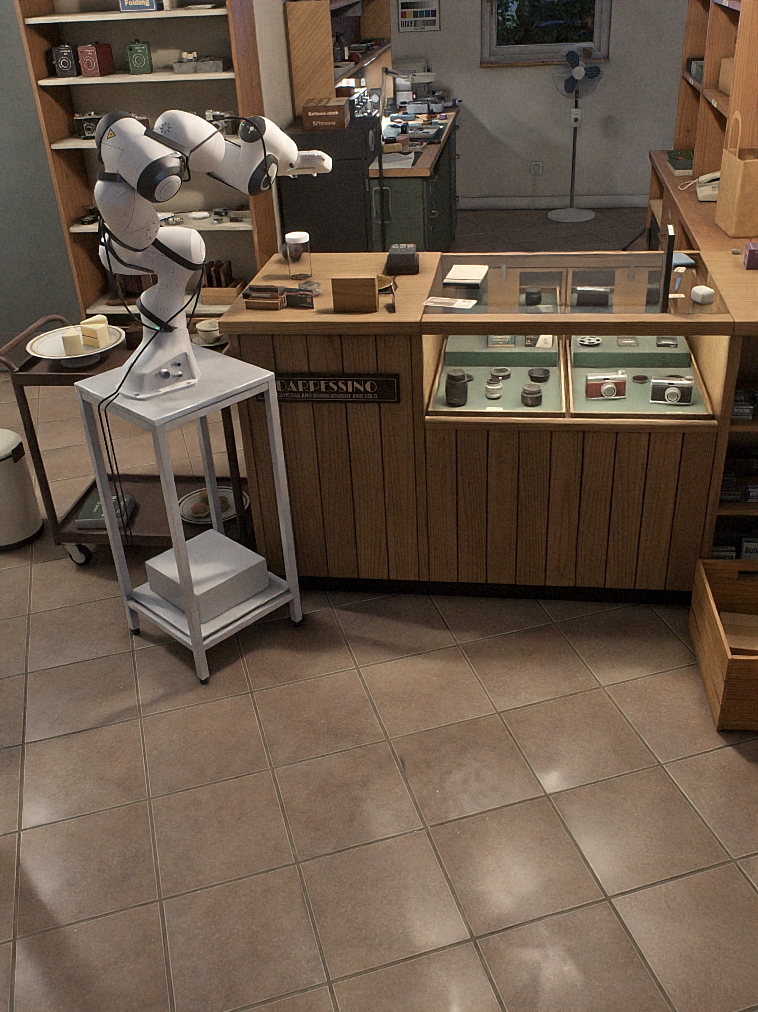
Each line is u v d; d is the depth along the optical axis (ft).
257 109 12.944
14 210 14.523
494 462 8.926
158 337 7.892
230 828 7.410
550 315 8.224
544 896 6.748
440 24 22.226
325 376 8.688
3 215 14.587
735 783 7.555
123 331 10.028
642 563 9.253
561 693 8.553
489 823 7.330
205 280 13.879
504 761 7.877
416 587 9.918
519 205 23.989
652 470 8.743
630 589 9.571
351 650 9.229
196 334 10.209
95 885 7.012
